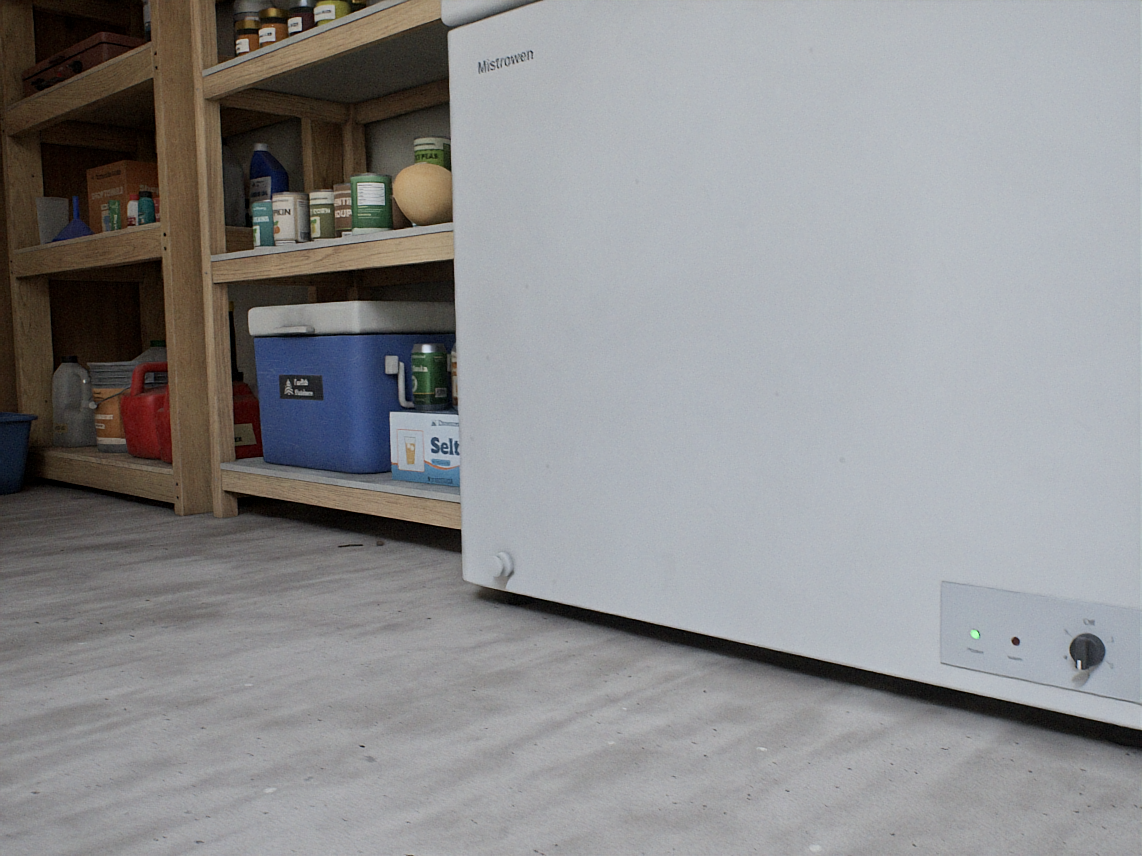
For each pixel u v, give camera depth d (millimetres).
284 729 1034
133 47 2683
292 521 2247
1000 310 963
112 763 958
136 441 2590
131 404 2568
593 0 1268
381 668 1222
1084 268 912
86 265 2599
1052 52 917
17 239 2927
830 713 1050
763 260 1132
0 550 1983
